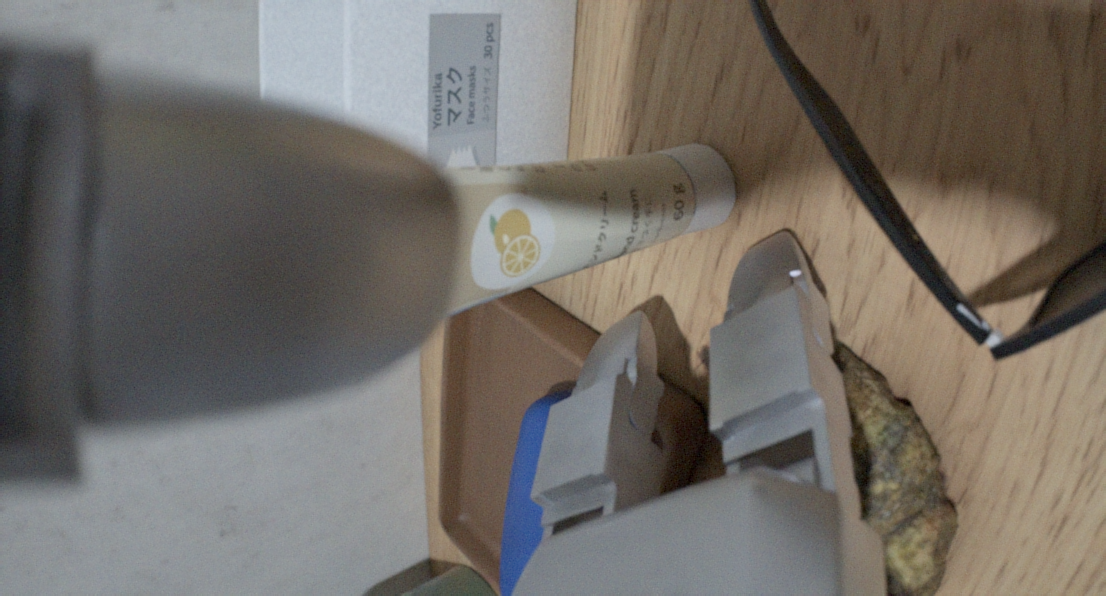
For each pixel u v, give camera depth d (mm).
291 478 386
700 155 213
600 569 128
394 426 432
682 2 213
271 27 250
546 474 175
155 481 316
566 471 169
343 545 439
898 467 170
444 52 215
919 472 170
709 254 233
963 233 162
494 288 176
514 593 147
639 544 125
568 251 178
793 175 200
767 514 110
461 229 53
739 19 199
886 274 184
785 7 185
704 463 259
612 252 189
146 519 318
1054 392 148
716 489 122
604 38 243
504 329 330
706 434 254
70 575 287
